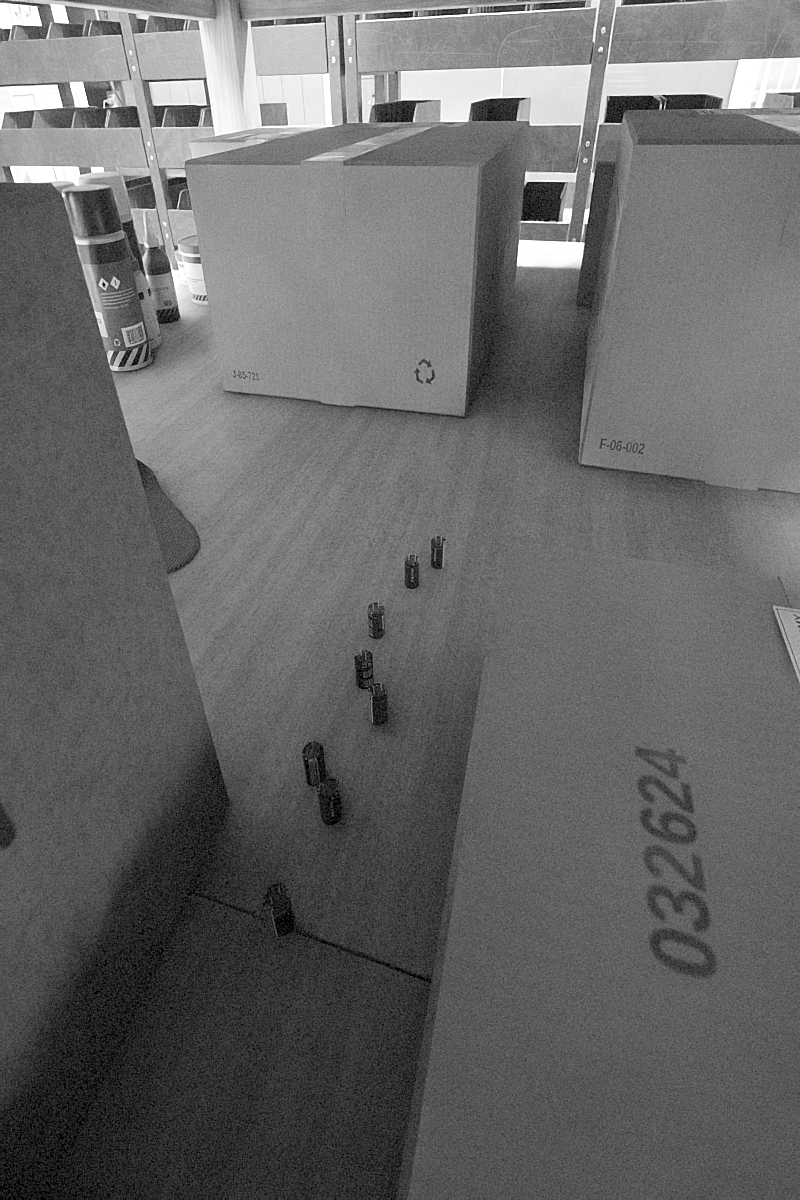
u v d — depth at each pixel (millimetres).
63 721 193
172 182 2440
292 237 636
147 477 584
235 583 475
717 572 302
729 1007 163
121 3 1027
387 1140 225
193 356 866
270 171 608
